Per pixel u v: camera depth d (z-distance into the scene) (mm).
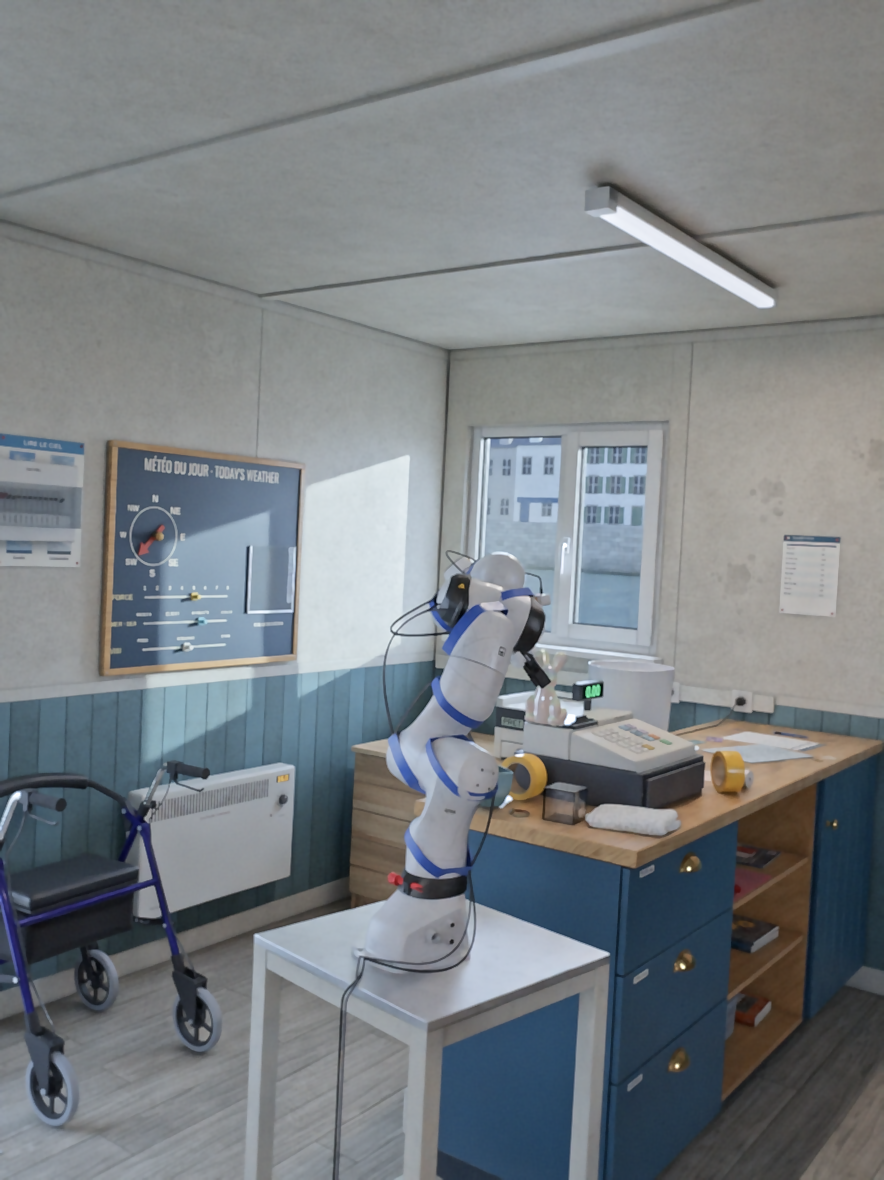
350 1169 2691
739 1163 2802
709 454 4322
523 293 3856
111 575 3601
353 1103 3006
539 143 2414
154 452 3721
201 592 3929
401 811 4352
